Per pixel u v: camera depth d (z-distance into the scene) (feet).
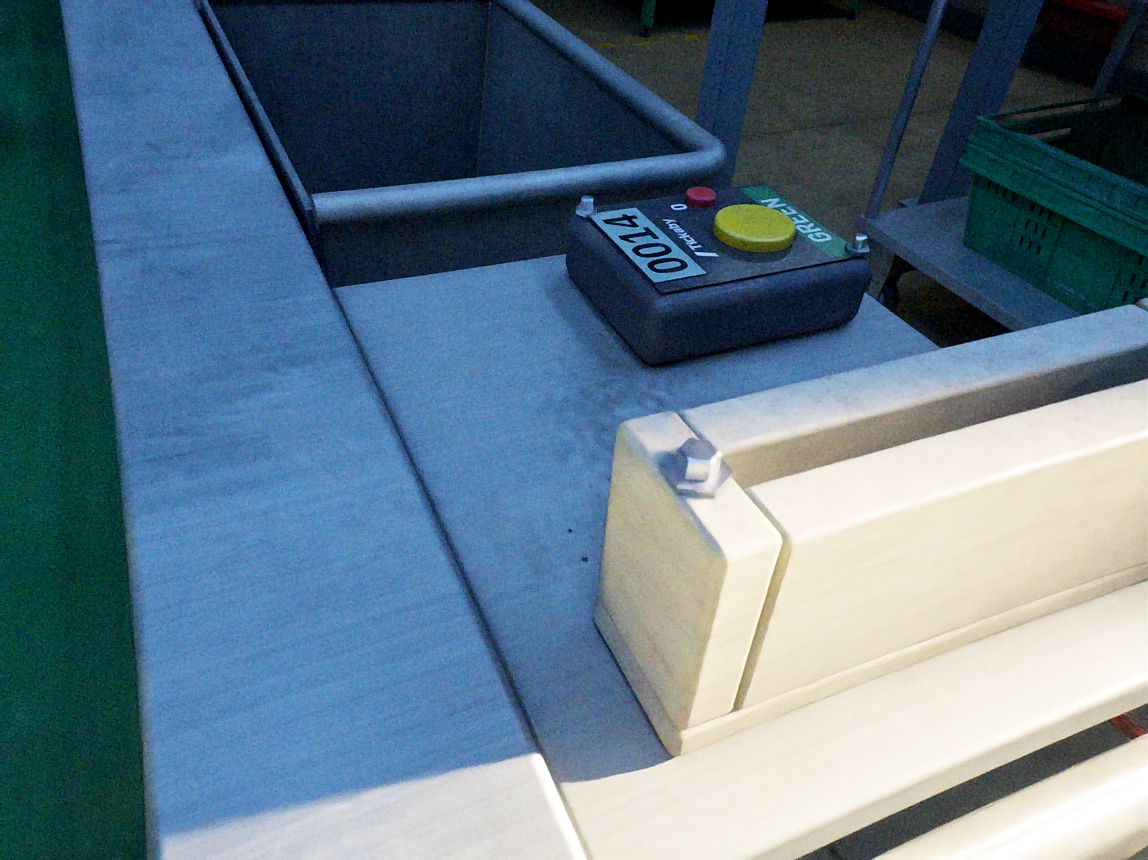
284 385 0.710
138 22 1.375
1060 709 0.573
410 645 0.523
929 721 0.557
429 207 0.980
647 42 11.611
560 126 1.530
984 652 0.602
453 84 1.790
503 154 1.778
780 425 0.499
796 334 0.902
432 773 0.463
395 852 0.432
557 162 1.560
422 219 1.007
